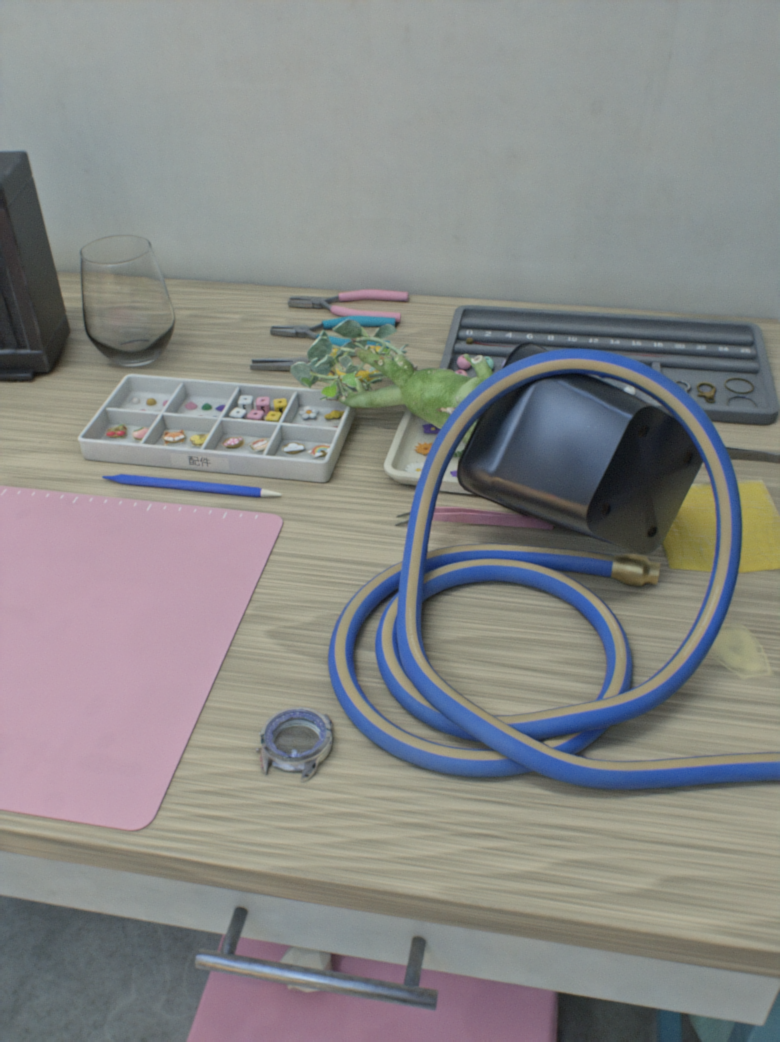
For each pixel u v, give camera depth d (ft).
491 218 3.347
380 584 2.290
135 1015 4.069
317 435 2.800
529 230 3.348
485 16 2.970
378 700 2.086
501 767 1.896
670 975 1.871
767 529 2.486
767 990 1.842
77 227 3.655
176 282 3.669
